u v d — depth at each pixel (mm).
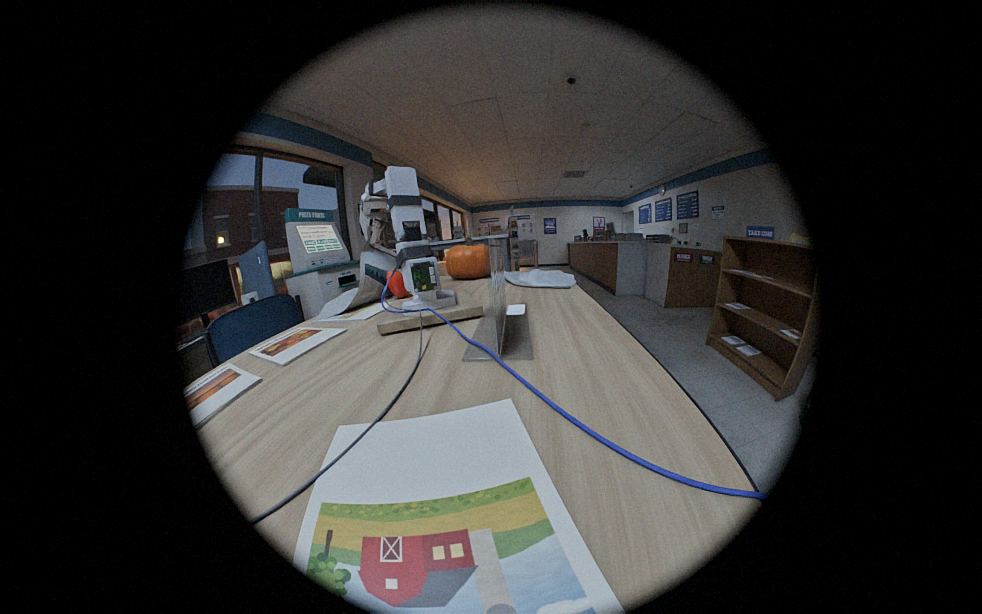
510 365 188
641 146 2613
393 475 87
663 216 4392
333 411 132
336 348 246
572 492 76
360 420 126
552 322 281
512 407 135
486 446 107
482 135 2599
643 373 153
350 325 340
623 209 6766
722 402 828
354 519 60
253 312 458
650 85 1112
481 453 102
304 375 180
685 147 2201
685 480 62
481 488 82
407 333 283
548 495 76
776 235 1375
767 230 756
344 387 163
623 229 7121
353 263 1680
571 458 94
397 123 1916
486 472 91
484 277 757
